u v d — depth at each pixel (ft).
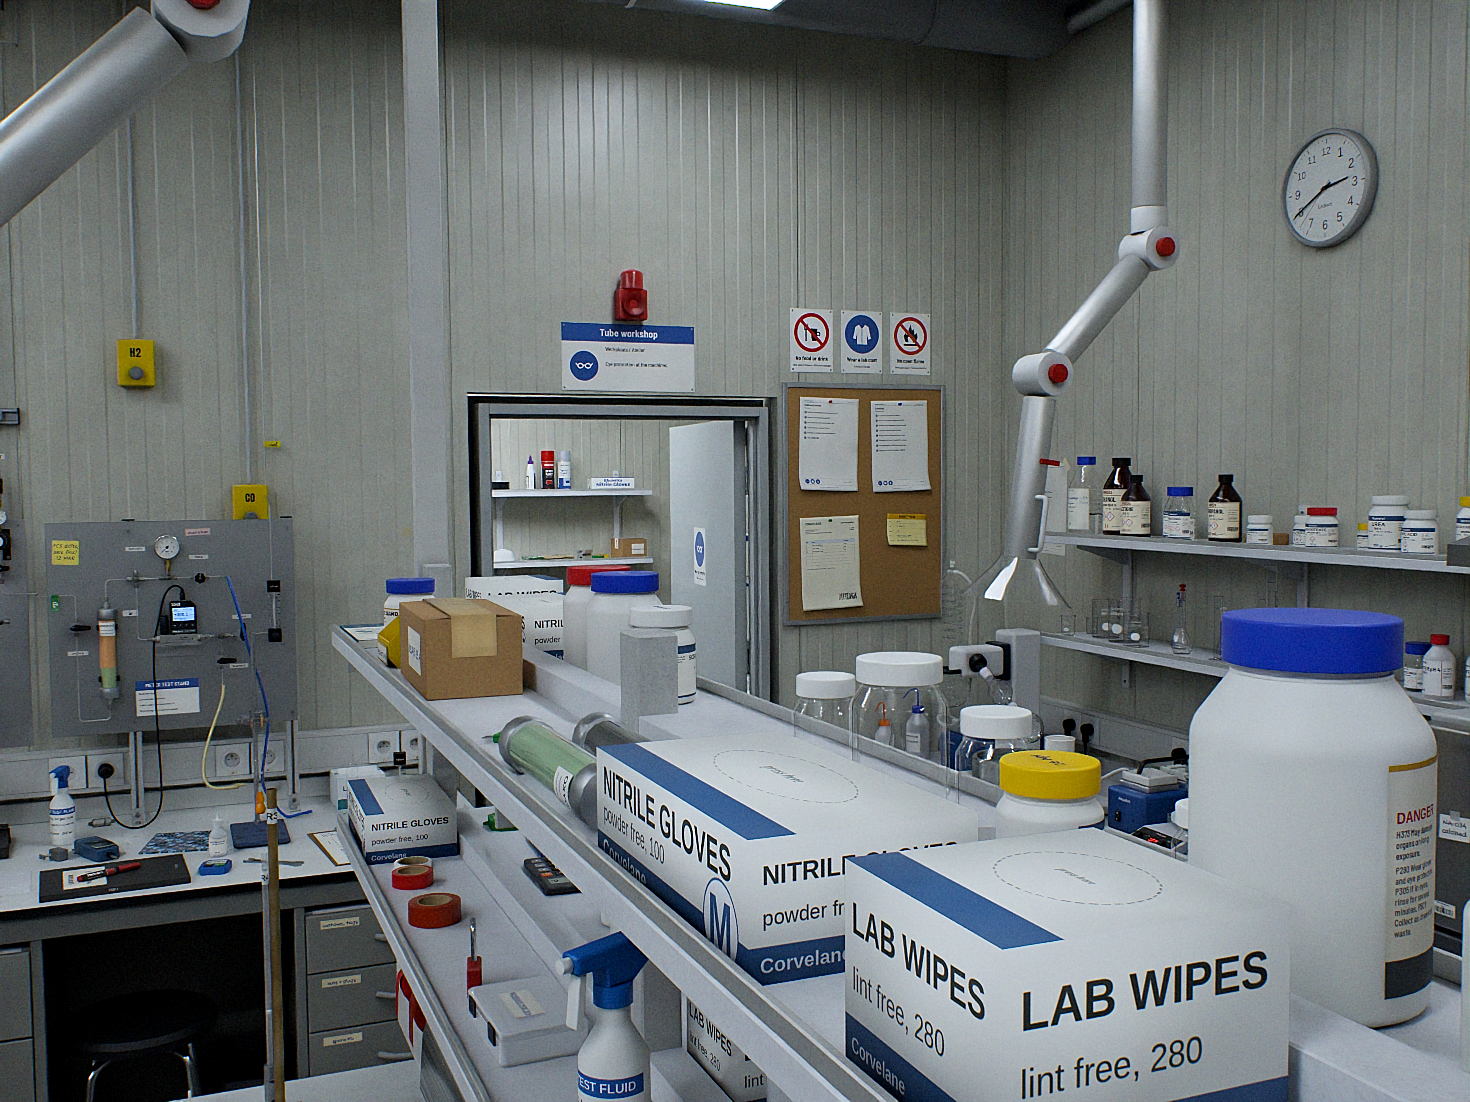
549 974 4.848
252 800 12.268
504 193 12.932
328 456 12.433
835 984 2.101
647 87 13.424
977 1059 1.504
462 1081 4.054
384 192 12.506
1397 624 1.946
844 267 14.359
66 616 11.252
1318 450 11.114
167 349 11.866
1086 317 10.328
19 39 11.309
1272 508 11.595
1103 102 13.491
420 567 7.137
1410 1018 1.933
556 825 2.978
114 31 4.759
